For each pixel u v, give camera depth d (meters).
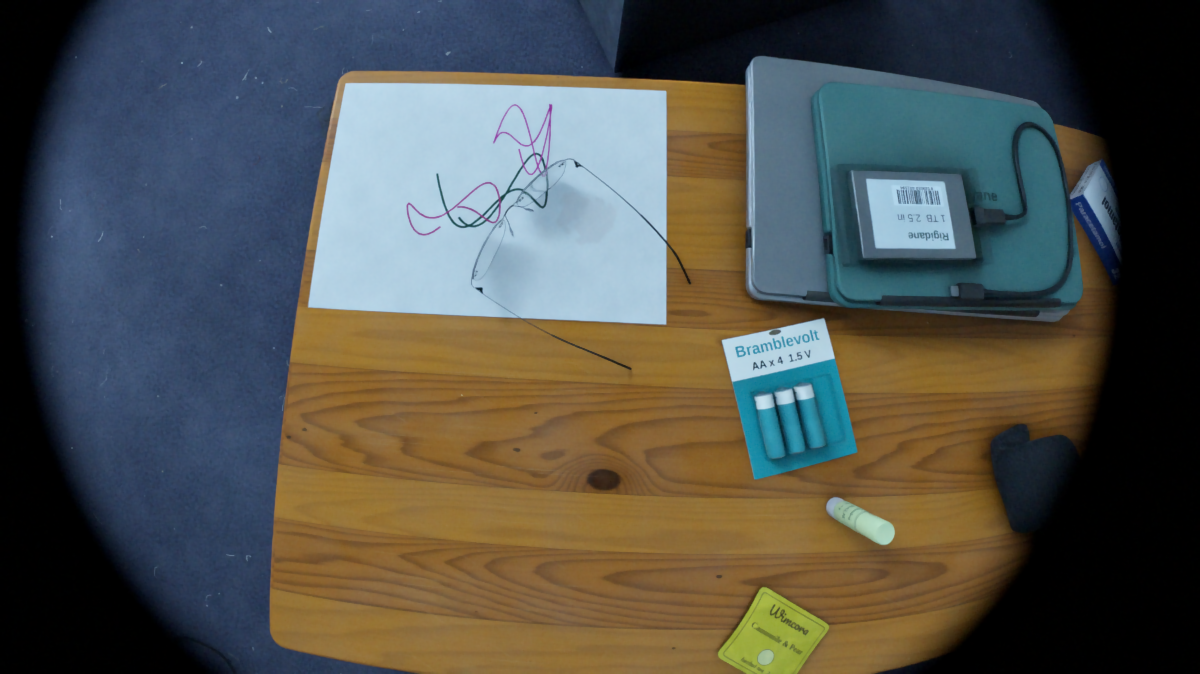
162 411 0.746
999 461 0.336
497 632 0.336
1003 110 0.379
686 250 0.396
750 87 0.409
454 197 0.408
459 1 0.904
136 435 0.737
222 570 0.691
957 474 0.354
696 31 0.807
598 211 0.404
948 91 0.405
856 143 0.372
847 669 0.323
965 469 0.355
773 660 0.324
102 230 0.817
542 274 0.393
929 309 0.358
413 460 0.364
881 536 0.286
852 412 0.367
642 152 0.415
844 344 0.378
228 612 0.676
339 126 0.424
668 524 0.352
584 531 0.352
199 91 0.875
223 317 0.780
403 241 0.400
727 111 0.423
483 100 0.427
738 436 0.365
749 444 0.362
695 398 0.371
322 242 0.401
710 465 0.361
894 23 0.889
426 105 0.427
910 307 0.354
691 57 0.872
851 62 0.869
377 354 0.381
